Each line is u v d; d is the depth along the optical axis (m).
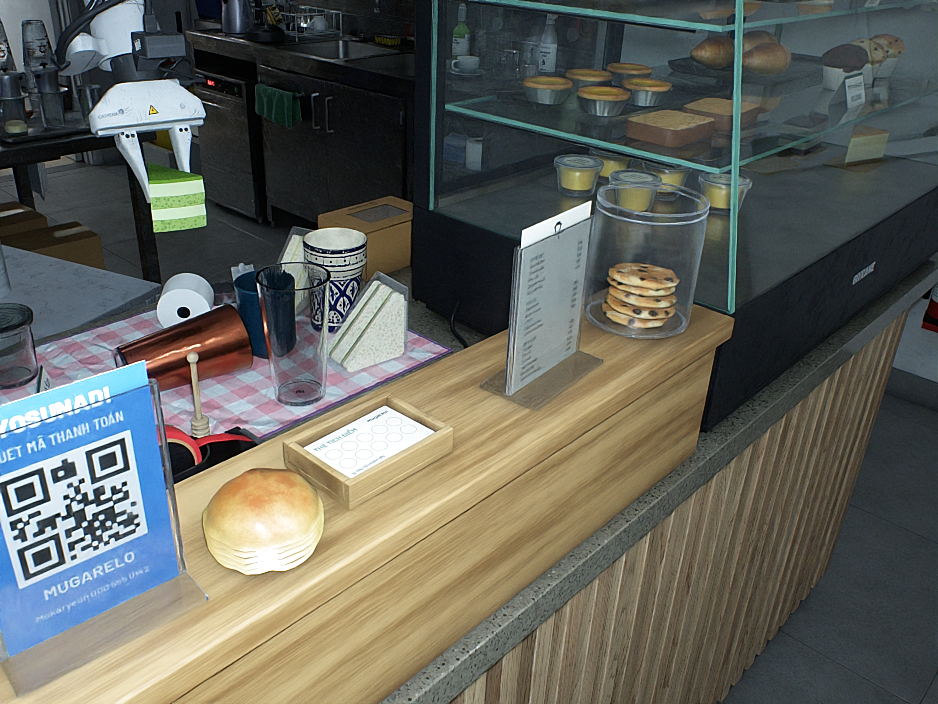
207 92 4.113
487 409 0.710
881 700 1.772
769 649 1.887
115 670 0.458
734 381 1.000
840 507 1.829
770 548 1.505
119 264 3.710
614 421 0.786
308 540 0.534
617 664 1.143
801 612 1.992
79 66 0.921
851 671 1.839
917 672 1.842
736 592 1.451
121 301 1.426
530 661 0.907
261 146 4.054
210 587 0.516
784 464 1.370
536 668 0.913
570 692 1.055
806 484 1.538
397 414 0.669
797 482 1.487
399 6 3.935
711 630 1.393
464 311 1.212
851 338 1.257
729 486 1.193
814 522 1.687
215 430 0.978
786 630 1.940
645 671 1.205
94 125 0.910
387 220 1.397
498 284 1.148
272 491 0.532
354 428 0.649
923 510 2.356
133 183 2.396
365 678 0.625
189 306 1.165
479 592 0.708
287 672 0.553
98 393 0.438
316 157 3.723
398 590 0.617
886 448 2.629
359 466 0.605
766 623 1.702
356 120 3.461
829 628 1.950
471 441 0.667
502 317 1.163
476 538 0.674
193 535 0.557
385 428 0.650
